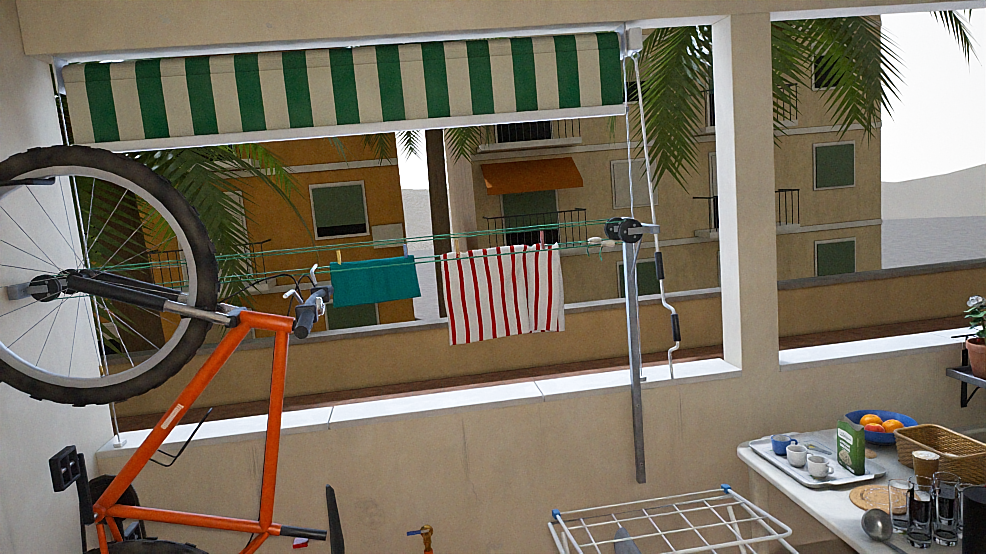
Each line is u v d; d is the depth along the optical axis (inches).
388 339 245.01
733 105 96.58
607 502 102.02
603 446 100.73
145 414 236.62
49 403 80.82
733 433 103.39
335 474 95.67
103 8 83.81
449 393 102.73
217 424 97.54
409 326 244.64
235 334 66.87
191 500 93.36
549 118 93.53
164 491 92.69
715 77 100.92
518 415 98.26
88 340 91.97
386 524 97.69
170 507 93.09
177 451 92.22
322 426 94.23
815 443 96.73
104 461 91.06
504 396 98.97
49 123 87.61
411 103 91.21
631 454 101.52
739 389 102.55
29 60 84.34
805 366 103.26
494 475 98.97
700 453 103.07
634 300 97.04
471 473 98.44
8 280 75.18
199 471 92.99
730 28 95.09
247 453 93.57
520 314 90.04
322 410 99.81
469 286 89.40
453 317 89.89
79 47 84.02
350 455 95.61
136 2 84.23
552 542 101.65
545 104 93.70
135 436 95.38
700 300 259.61
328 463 95.32
